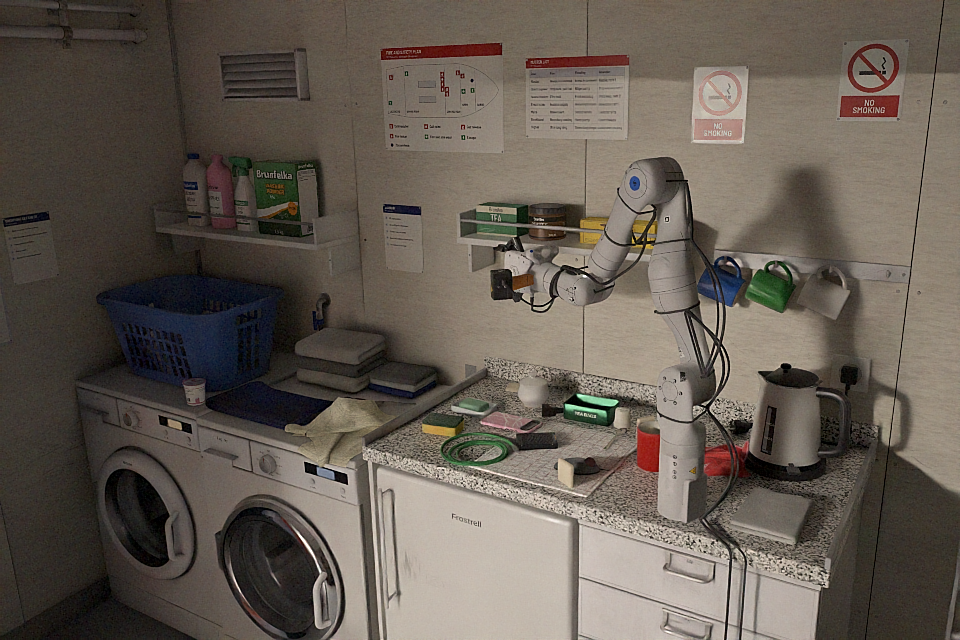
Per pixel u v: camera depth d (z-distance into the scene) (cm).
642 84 213.8
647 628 182.9
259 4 275.5
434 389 265.2
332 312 292.6
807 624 162.6
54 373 279.1
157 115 300.0
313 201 274.9
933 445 198.0
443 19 240.0
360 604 228.8
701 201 213.2
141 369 281.2
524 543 195.2
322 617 231.3
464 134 245.3
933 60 178.9
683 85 208.4
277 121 284.1
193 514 264.3
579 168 228.9
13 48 254.3
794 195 200.8
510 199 242.9
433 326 269.9
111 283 292.9
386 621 228.1
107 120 283.7
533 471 196.3
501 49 232.1
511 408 235.0
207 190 297.5
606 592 186.4
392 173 263.4
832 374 205.3
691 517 173.3
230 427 240.0
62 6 259.2
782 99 196.9
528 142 235.2
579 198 231.1
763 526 166.8
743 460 195.8
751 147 203.3
